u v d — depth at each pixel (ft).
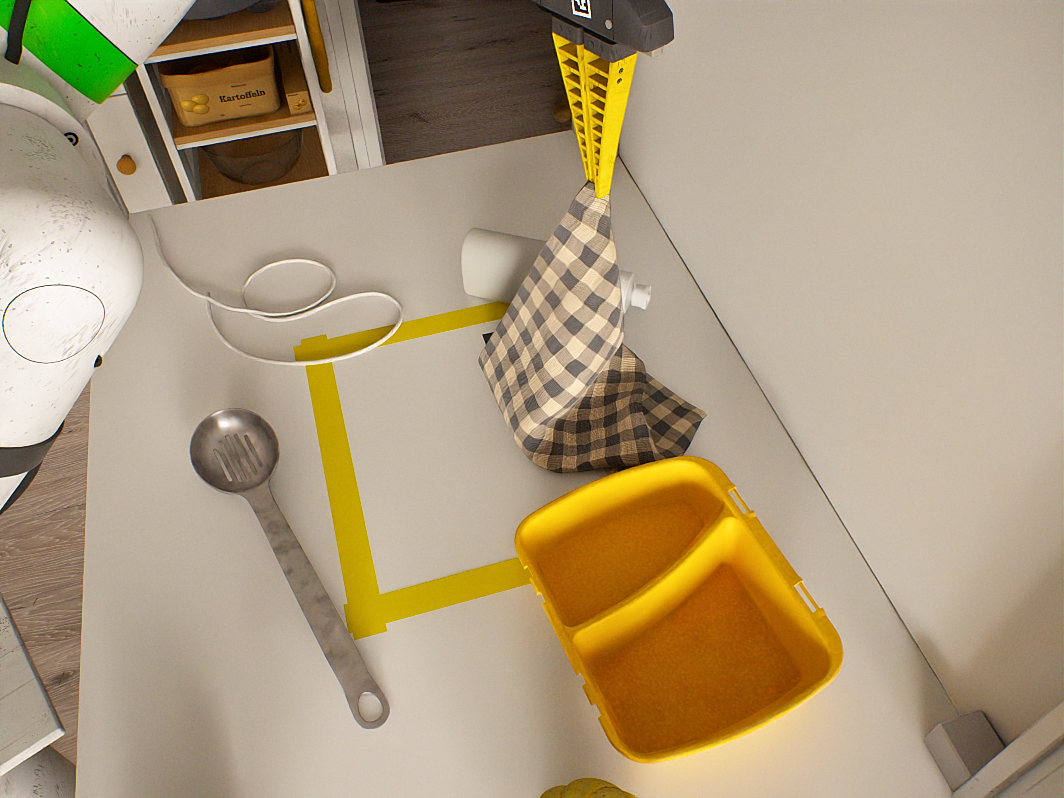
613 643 2.314
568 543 2.543
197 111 5.263
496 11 10.120
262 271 3.335
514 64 9.373
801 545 2.528
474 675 2.307
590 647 2.278
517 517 2.612
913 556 2.248
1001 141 1.632
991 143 1.657
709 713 2.221
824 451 2.580
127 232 1.365
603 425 2.751
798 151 2.333
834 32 2.056
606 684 2.275
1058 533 1.725
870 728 2.194
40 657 5.240
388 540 2.573
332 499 2.668
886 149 1.969
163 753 2.199
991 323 1.771
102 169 1.623
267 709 2.263
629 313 3.143
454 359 3.023
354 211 3.551
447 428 2.832
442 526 2.599
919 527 2.191
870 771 2.129
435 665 2.327
